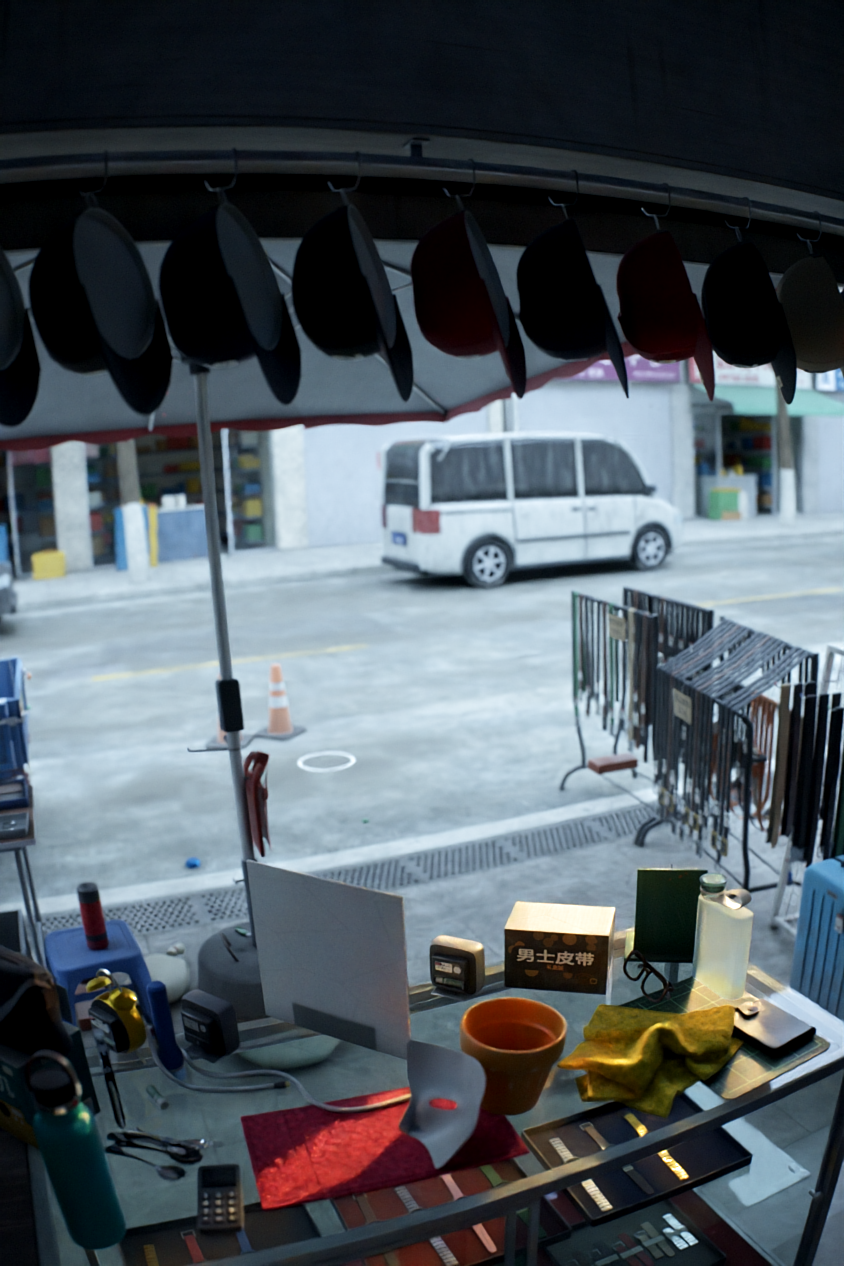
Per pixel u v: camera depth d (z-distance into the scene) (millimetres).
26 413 1091
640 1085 1232
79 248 1029
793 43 1345
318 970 1415
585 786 5209
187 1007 1405
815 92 1377
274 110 1089
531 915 1583
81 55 987
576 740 6003
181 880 4237
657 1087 1238
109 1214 963
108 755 6064
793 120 1369
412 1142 1179
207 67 1046
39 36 961
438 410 4951
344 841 4637
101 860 4455
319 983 1420
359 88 1120
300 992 1446
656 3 1243
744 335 1383
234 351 1133
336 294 1131
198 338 1111
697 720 3810
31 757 6052
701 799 3805
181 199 1298
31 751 6179
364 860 4411
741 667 3755
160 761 5922
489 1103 1226
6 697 4952
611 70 1239
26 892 2960
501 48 1175
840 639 8416
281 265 3472
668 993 1484
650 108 1273
